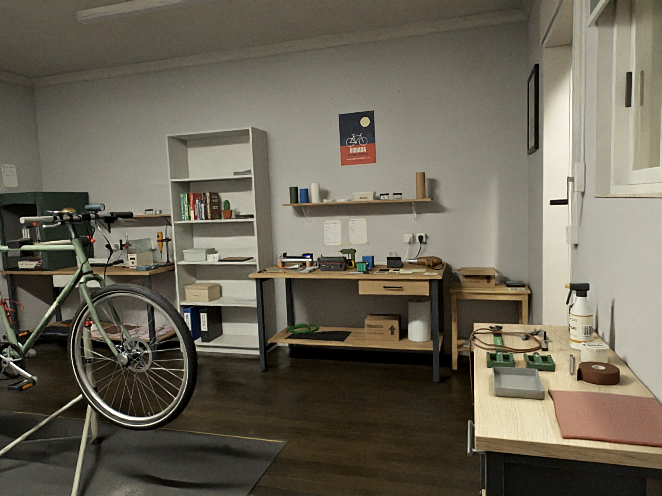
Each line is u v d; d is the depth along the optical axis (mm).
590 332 1436
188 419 2928
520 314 3693
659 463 869
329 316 4213
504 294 3446
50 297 5032
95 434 2644
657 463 870
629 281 1298
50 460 2500
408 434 2633
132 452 2549
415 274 3289
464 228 3811
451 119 3751
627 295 1316
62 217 1966
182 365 3938
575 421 990
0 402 3311
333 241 4128
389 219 3972
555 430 966
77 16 3228
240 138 4258
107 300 2155
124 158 4637
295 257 3929
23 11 3200
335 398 3154
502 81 3619
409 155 3871
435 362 3325
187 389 2007
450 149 3777
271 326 4259
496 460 971
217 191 4378
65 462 2474
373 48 3862
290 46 4025
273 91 4139
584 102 1784
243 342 4216
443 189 3824
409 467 2309
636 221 1238
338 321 4194
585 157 1789
